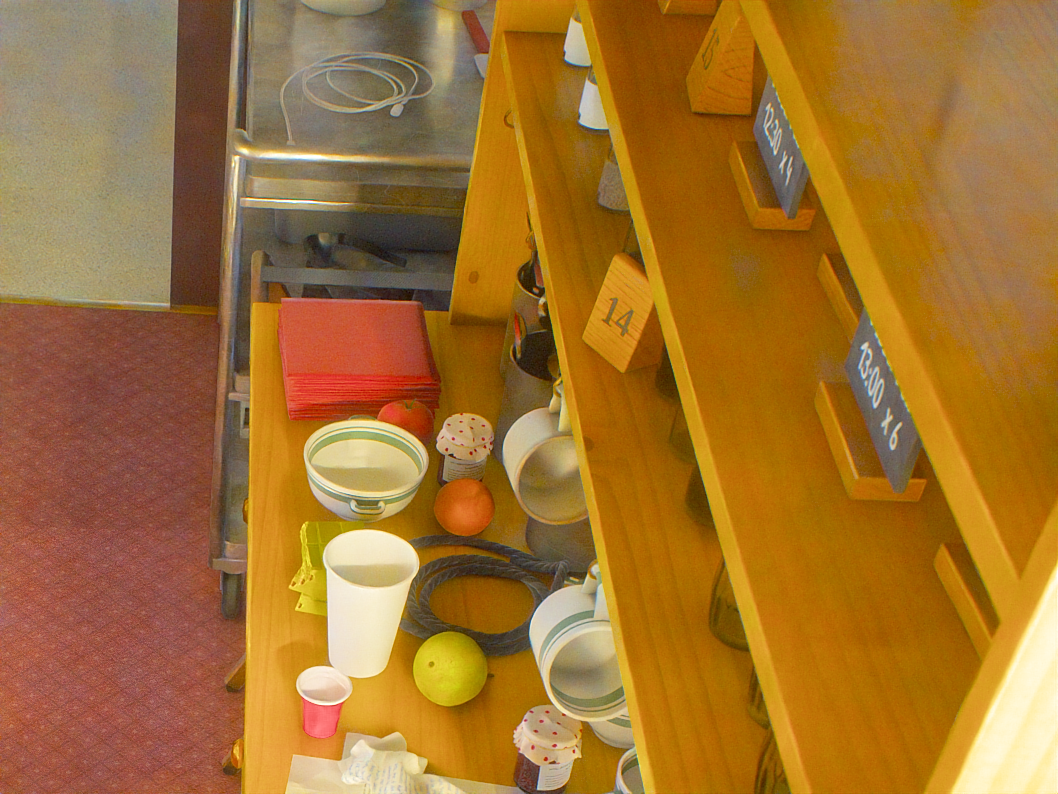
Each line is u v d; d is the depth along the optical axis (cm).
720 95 142.5
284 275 254.4
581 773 172.7
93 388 374.6
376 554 178.8
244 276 310.7
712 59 142.1
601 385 154.5
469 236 220.0
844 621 100.6
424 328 217.0
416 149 275.8
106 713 306.3
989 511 72.7
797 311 123.5
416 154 253.6
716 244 129.5
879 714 95.4
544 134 186.4
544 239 171.5
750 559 104.2
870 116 96.8
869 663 98.2
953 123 96.5
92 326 391.2
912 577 103.6
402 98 285.6
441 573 191.6
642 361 156.0
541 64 197.7
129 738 302.3
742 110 143.2
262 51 296.9
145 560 335.8
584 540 191.1
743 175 133.8
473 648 174.8
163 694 310.3
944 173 92.6
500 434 206.2
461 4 310.2
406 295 304.1
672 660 129.8
